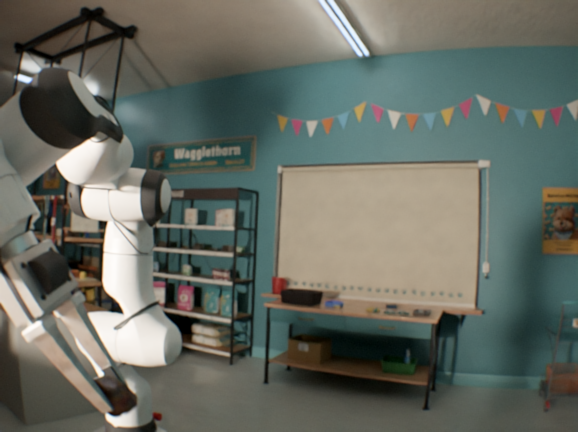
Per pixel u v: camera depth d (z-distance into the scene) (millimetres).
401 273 4187
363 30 3863
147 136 5767
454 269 3962
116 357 850
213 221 5153
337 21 3563
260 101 5006
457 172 4032
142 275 875
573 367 3294
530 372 3483
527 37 3544
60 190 6591
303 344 3841
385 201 4327
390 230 4278
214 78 5326
